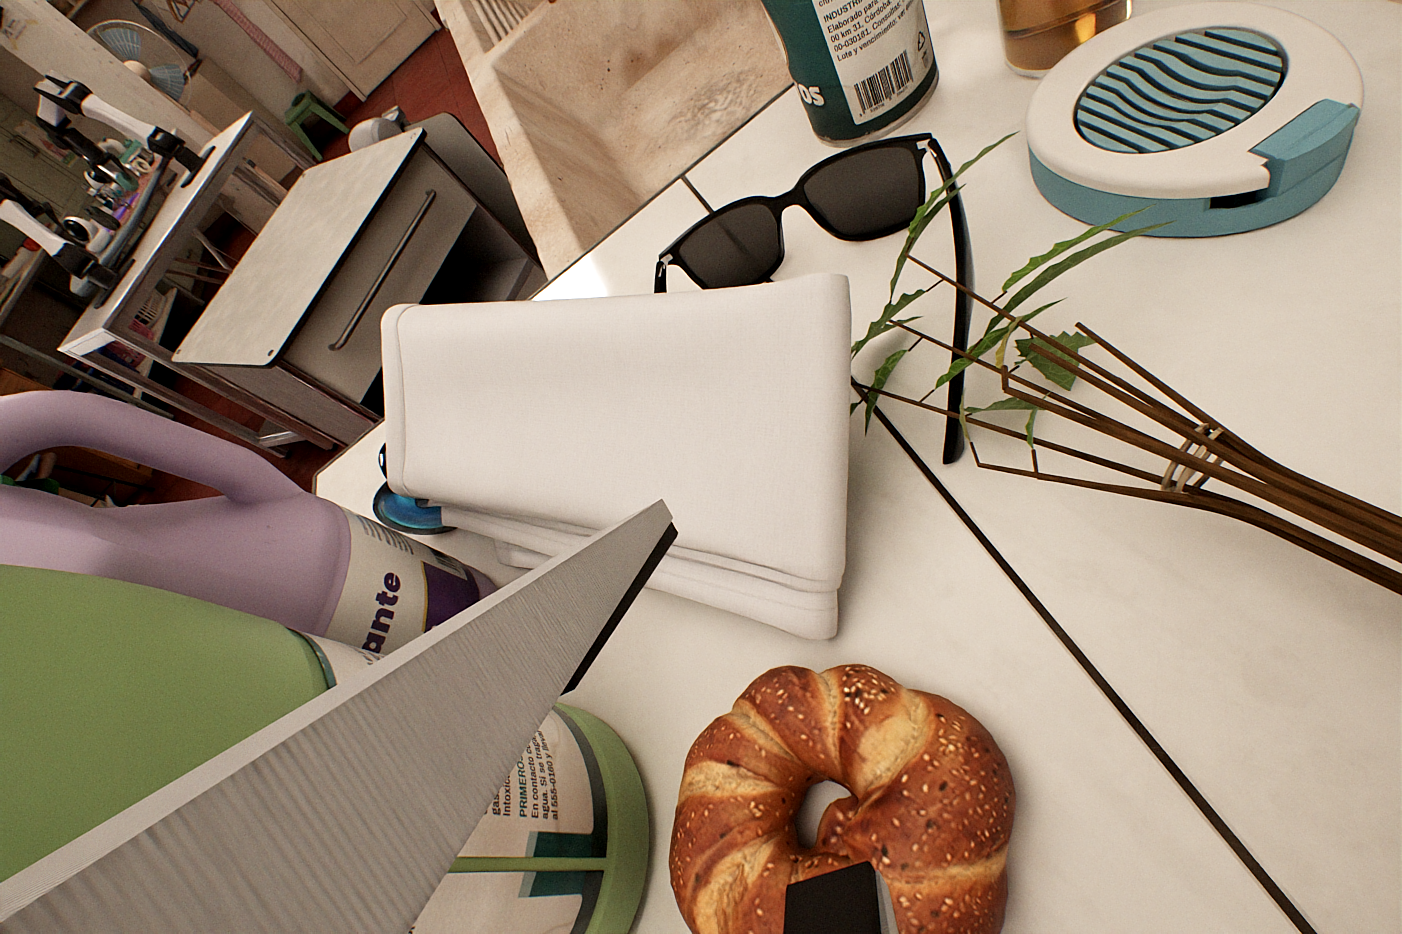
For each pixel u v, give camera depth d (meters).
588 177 0.830
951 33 0.383
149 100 2.969
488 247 1.236
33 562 0.193
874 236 0.337
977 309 0.288
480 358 0.291
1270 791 0.174
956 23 0.385
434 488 0.316
